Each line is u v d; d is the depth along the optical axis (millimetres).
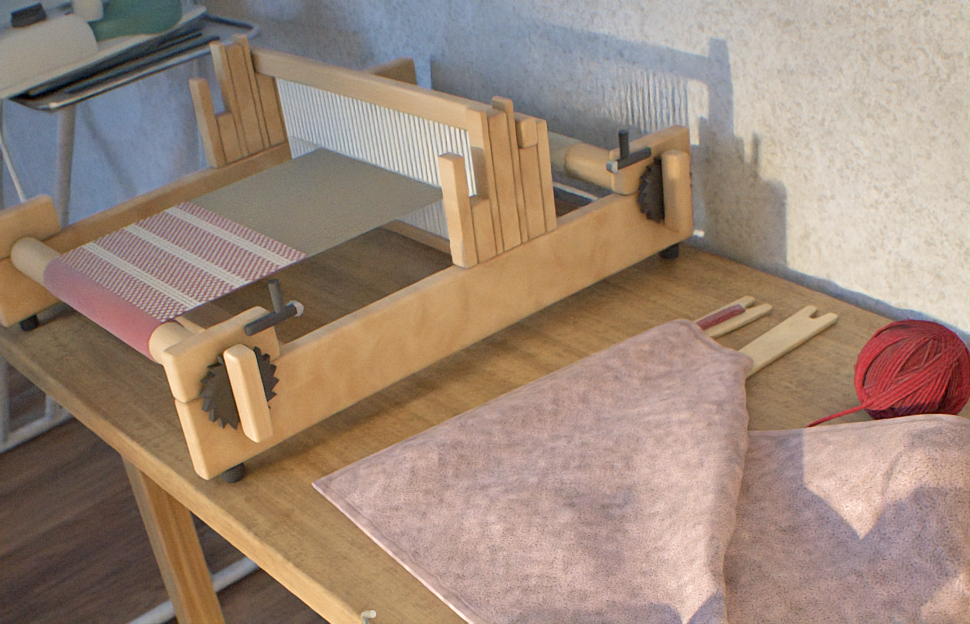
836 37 911
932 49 853
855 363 942
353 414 969
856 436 799
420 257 1166
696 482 817
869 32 886
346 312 1099
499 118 915
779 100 986
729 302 1033
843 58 917
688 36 1024
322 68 1095
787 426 889
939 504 729
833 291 1047
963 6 815
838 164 974
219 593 2048
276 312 865
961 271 934
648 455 863
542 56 1174
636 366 953
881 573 740
